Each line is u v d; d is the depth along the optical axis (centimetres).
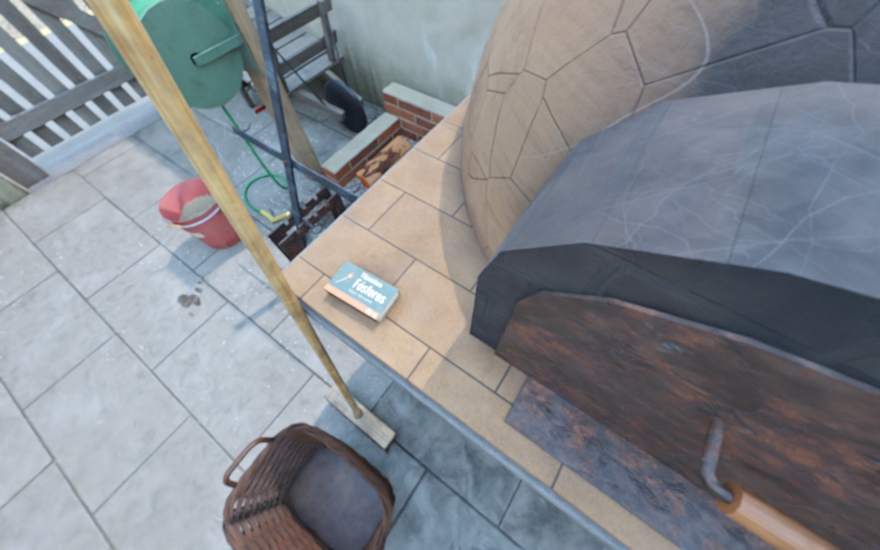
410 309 53.4
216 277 159.8
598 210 22.2
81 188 193.8
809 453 22.2
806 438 21.2
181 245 170.4
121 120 228.6
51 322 150.3
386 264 57.9
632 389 30.8
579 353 31.7
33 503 115.1
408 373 48.2
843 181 16.6
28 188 195.1
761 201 17.4
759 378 19.7
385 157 186.9
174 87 26.1
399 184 67.6
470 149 57.1
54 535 110.3
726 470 31.9
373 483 90.1
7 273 164.6
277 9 213.9
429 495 112.8
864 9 20.3
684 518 38.4
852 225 15.1
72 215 183.2
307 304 54.6
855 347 15.2
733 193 18.5
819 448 21.2
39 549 108.5
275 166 198.4
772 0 22.9
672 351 22.7
